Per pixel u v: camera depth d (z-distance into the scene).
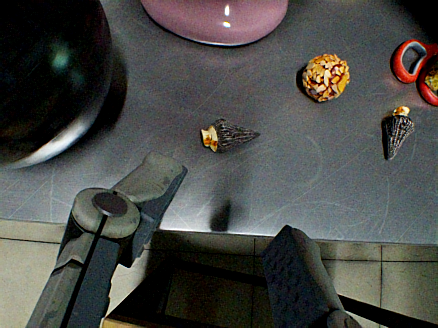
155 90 0.221
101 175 0.209
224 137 0.196
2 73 0.101
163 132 0.216
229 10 0.200
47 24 0.106
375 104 0.230
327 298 0.058
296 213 0.212
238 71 0.227
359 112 0.228
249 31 0.209
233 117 0.221
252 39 0.218
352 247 1.085
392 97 0.232
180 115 0.219
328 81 0.197
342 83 0.196
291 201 0.213
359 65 0.235
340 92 0.207
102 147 0.212
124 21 0.230
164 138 0.215
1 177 0.205
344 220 0.213
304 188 0.215
